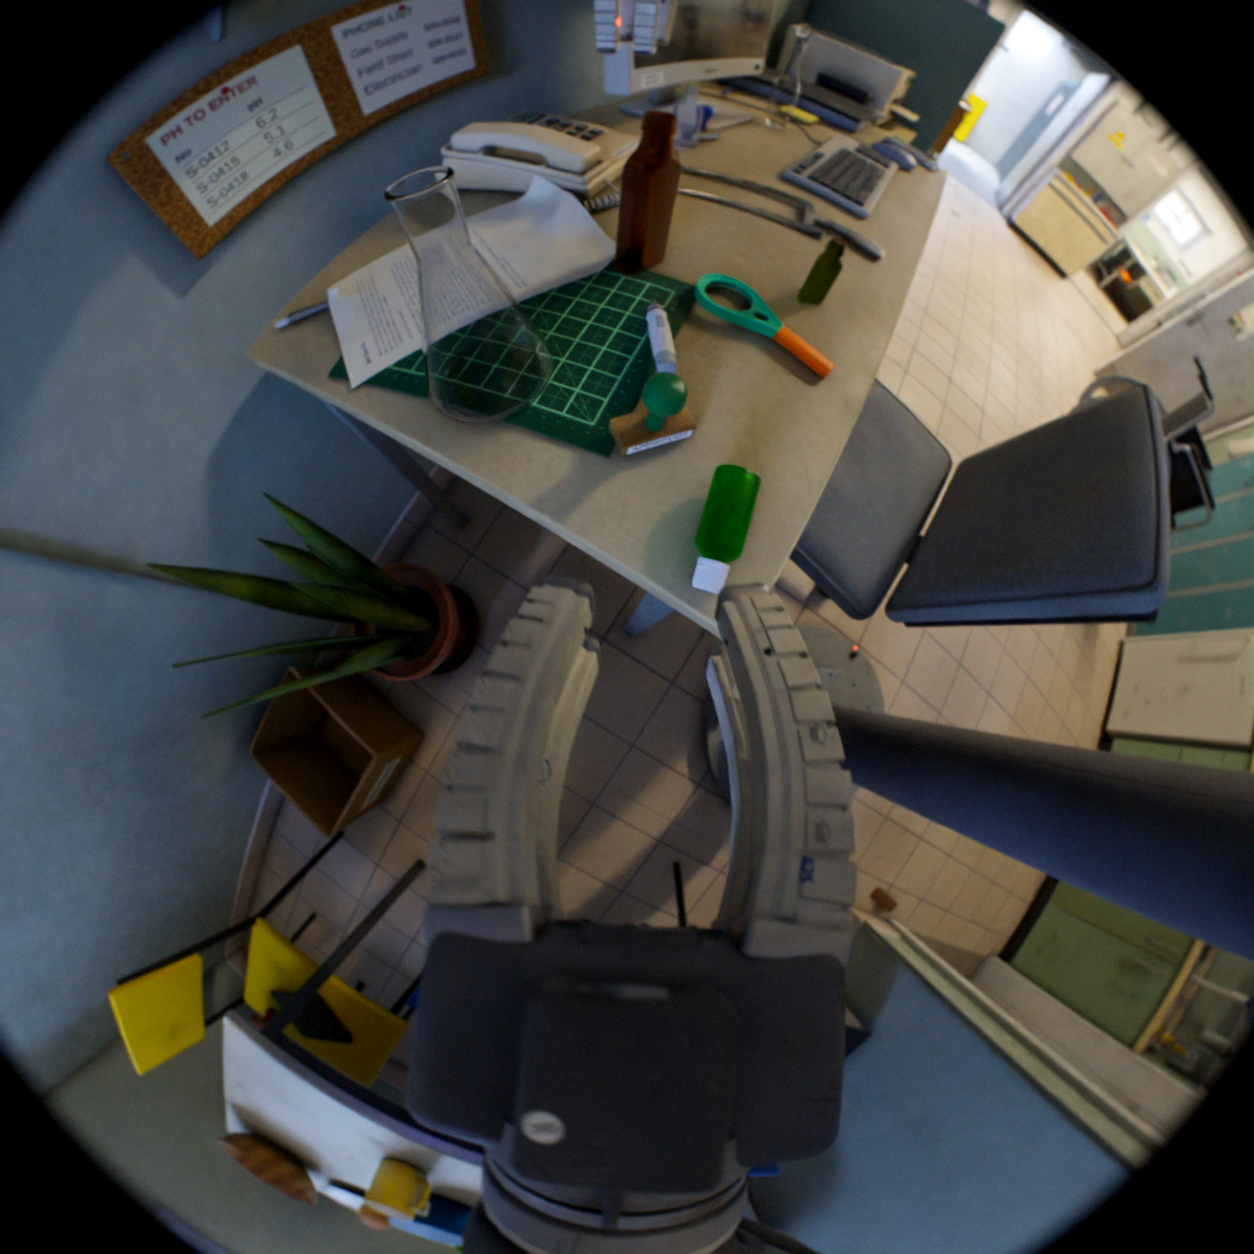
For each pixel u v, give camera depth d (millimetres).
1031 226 1190
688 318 296
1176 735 631
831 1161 331
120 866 337
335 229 289
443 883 76
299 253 275
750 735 109
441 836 83
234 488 426
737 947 68
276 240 233
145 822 414
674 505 284
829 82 326
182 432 291
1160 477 156
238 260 211
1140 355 831
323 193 230
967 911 1005
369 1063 482
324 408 508
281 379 395
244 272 230
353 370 278
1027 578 304
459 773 93
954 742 430
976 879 1014
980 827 334
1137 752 819
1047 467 336
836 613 1045
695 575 267
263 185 153
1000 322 1208
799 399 295
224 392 320
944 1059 375
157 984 220
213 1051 421
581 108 363
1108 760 203
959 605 403
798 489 289
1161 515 152
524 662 115
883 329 308
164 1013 216
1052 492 314
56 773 202
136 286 119
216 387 304
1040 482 343
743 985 57
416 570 803
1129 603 177
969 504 474
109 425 184
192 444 316
